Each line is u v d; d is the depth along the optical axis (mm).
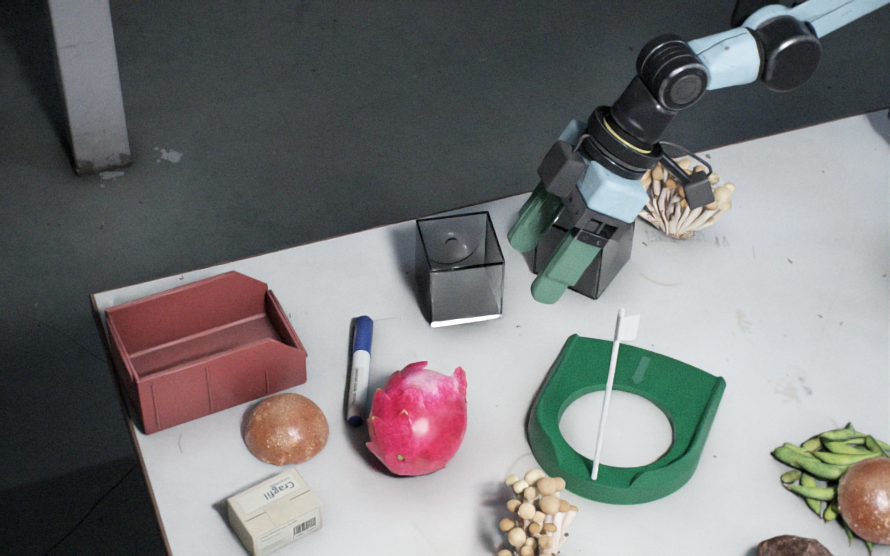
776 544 1418
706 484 1529
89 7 2761
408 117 3128
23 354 2669
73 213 2915
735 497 1519
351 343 1641
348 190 2974
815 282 1726
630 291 1711
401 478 1527
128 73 3209
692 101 1356
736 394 1610
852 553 1476
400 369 1625
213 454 1543
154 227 2893
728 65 1348
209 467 1532
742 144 1887
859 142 1894
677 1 3422
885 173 1855
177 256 2841
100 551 2392
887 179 1848
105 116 2920
